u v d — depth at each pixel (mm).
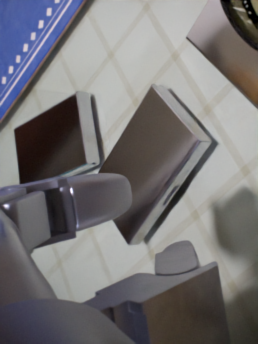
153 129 362
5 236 149
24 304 111
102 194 237
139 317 152
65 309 109
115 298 156
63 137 434
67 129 431
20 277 134
